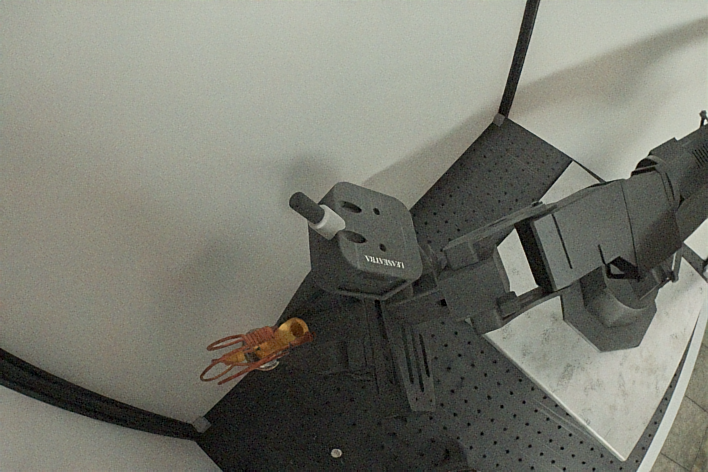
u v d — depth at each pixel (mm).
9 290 176
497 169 755
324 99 344
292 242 446
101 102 180
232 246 360
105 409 286
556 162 771
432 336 598
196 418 500
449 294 225
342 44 316
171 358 374
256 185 339
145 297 296
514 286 609
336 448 497
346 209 188
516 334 566
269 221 386
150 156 231
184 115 236
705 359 1294
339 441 503
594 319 560
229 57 237
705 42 393
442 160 699
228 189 313
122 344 298
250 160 315
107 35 159
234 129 280
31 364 210
